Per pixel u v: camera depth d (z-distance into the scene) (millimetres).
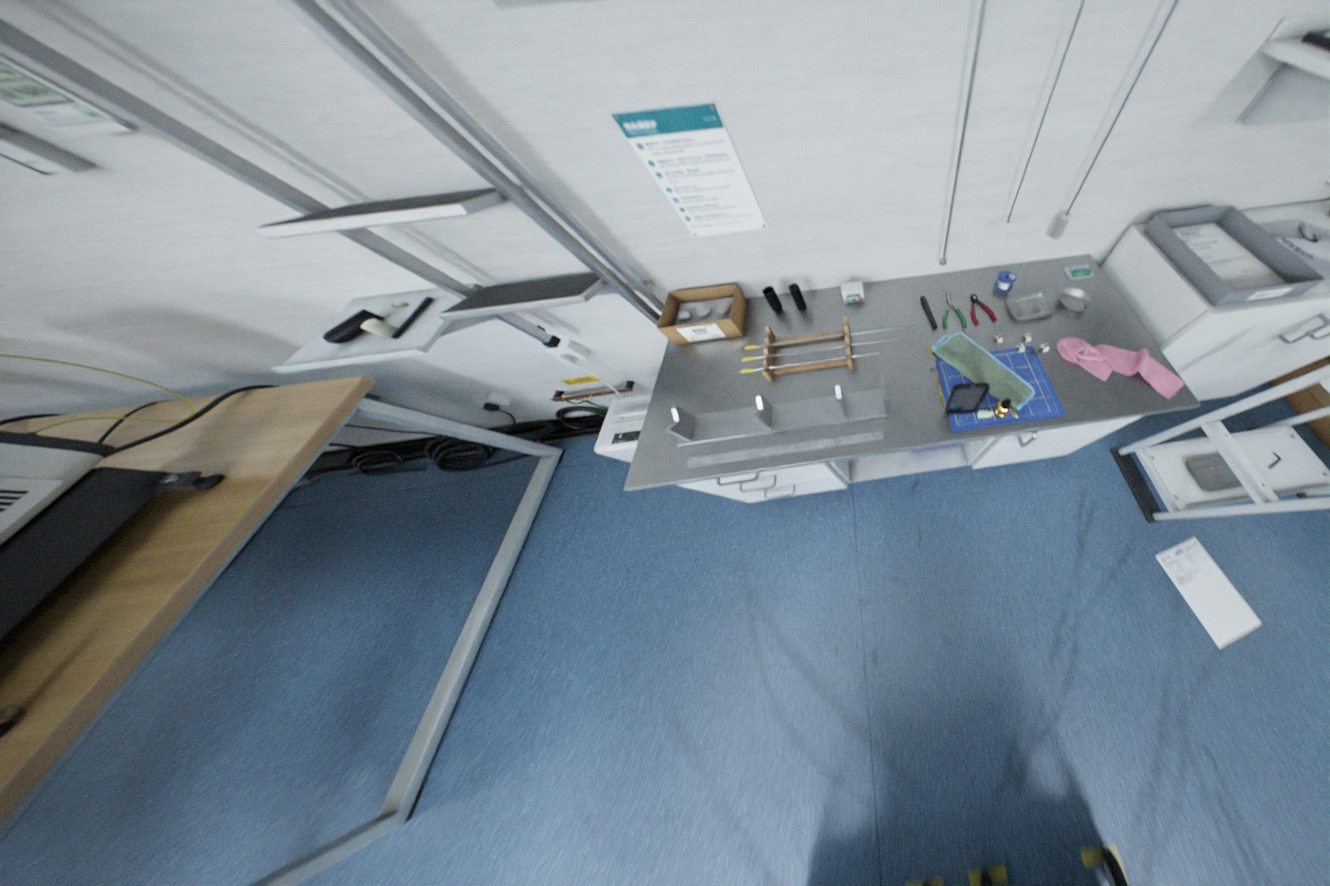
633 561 1347
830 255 969
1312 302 821
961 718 1057
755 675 1137
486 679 1165
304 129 566
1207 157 855
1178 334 905
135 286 765
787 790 991
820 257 970
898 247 977
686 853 935
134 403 1117
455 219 732
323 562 1400
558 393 1409
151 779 1067
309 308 883
